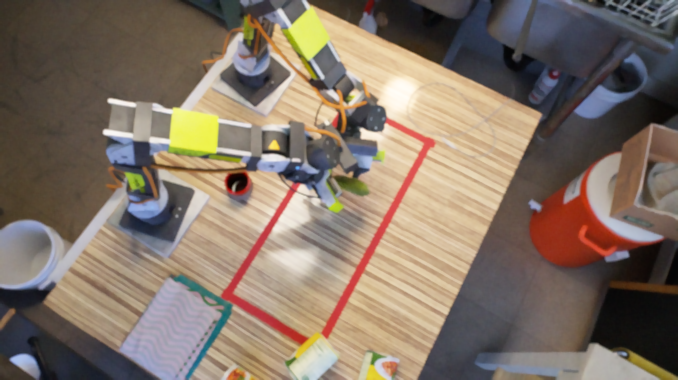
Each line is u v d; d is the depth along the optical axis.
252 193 1.177
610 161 1.520
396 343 1.057
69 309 1.076
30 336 1.553
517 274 1.889
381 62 1.314
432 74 1.302
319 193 0.958
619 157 1.525
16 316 1.575
